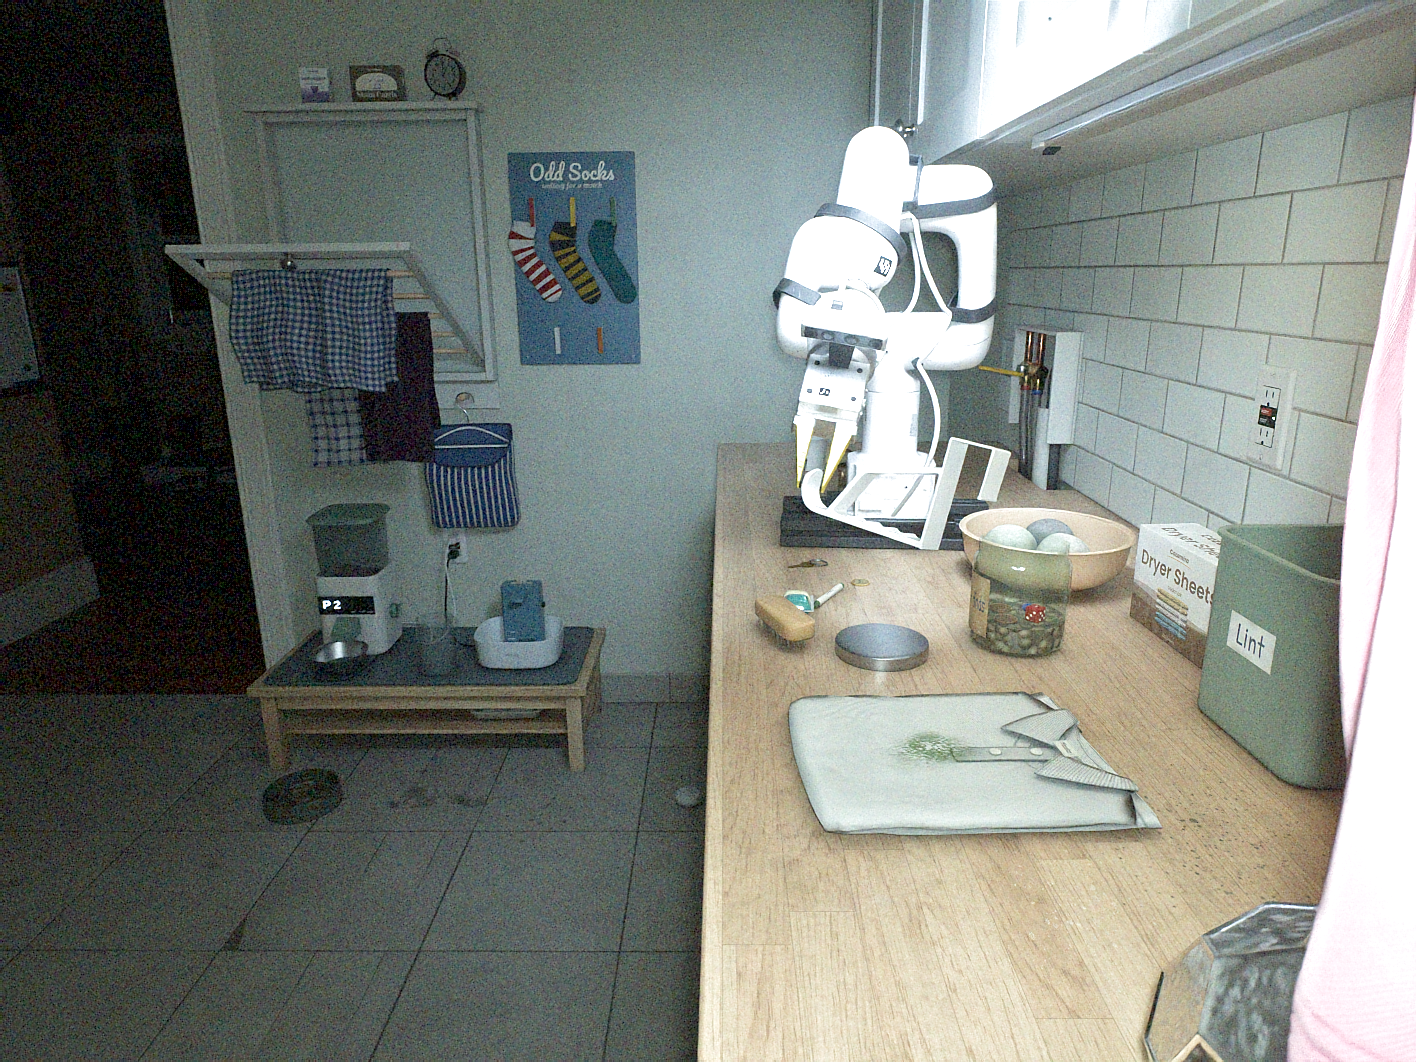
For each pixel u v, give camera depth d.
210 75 2.376
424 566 2.755
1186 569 0.928
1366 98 0.857
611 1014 1.659
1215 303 1.171
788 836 0.646
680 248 2.495
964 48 1.204
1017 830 0.640
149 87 5.603
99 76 5.282
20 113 4.094
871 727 0.777
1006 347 2.038
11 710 2.851
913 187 1.130
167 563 4.297
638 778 2.431
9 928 1.895
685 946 1.825
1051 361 1.741
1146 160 1.338
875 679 0.892
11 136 5.421
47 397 3.586
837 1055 0.465
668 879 2.026
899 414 1.288
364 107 2.332
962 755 0.716
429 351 2.304
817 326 0.935
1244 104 0.882
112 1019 1.659
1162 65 0.707
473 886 2.009
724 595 1.127
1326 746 0.682
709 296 2.528
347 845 2.159
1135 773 0.721
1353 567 0.195
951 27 1.272
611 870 2.058
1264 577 0.721
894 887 0.591
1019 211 1.944
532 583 2.561
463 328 2.335
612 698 2.854
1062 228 1.698
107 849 2.152
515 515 2.631
